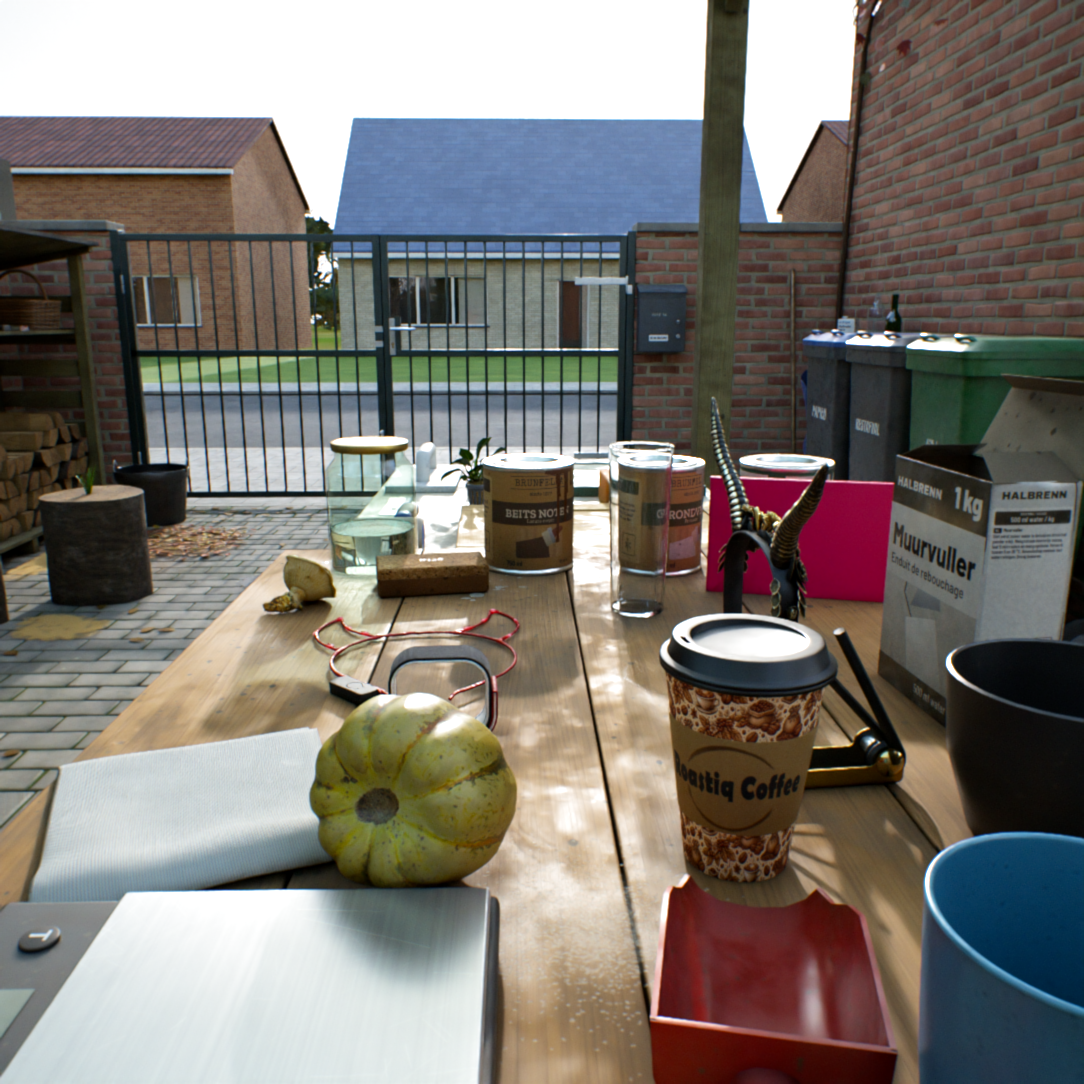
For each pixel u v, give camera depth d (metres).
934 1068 0.254
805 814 0.525
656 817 0.521
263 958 0.373
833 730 0.632
